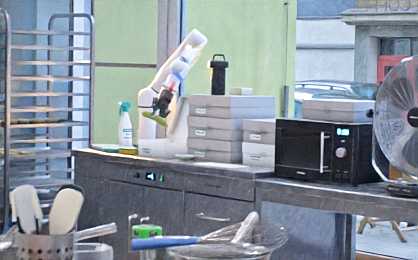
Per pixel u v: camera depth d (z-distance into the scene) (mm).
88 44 7493
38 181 6754
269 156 5216
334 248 5421
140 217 5593
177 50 6163
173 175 5402
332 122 4776
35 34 6802
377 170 4708
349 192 4577
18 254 2223
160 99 5791
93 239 5906
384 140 4836
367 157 4761
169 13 6783
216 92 5478
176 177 5387
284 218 5156
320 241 5345
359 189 4664
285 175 4979
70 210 2231
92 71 6607
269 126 5206
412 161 4505
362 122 4794
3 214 6257
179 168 5348
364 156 4746
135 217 5616
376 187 4752
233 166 5198
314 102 4934
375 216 4490
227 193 5128
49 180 6821
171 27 6772
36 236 2197
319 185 4780
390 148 4869
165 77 6183
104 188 5804
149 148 5649
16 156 6299
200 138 5523
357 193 4547
